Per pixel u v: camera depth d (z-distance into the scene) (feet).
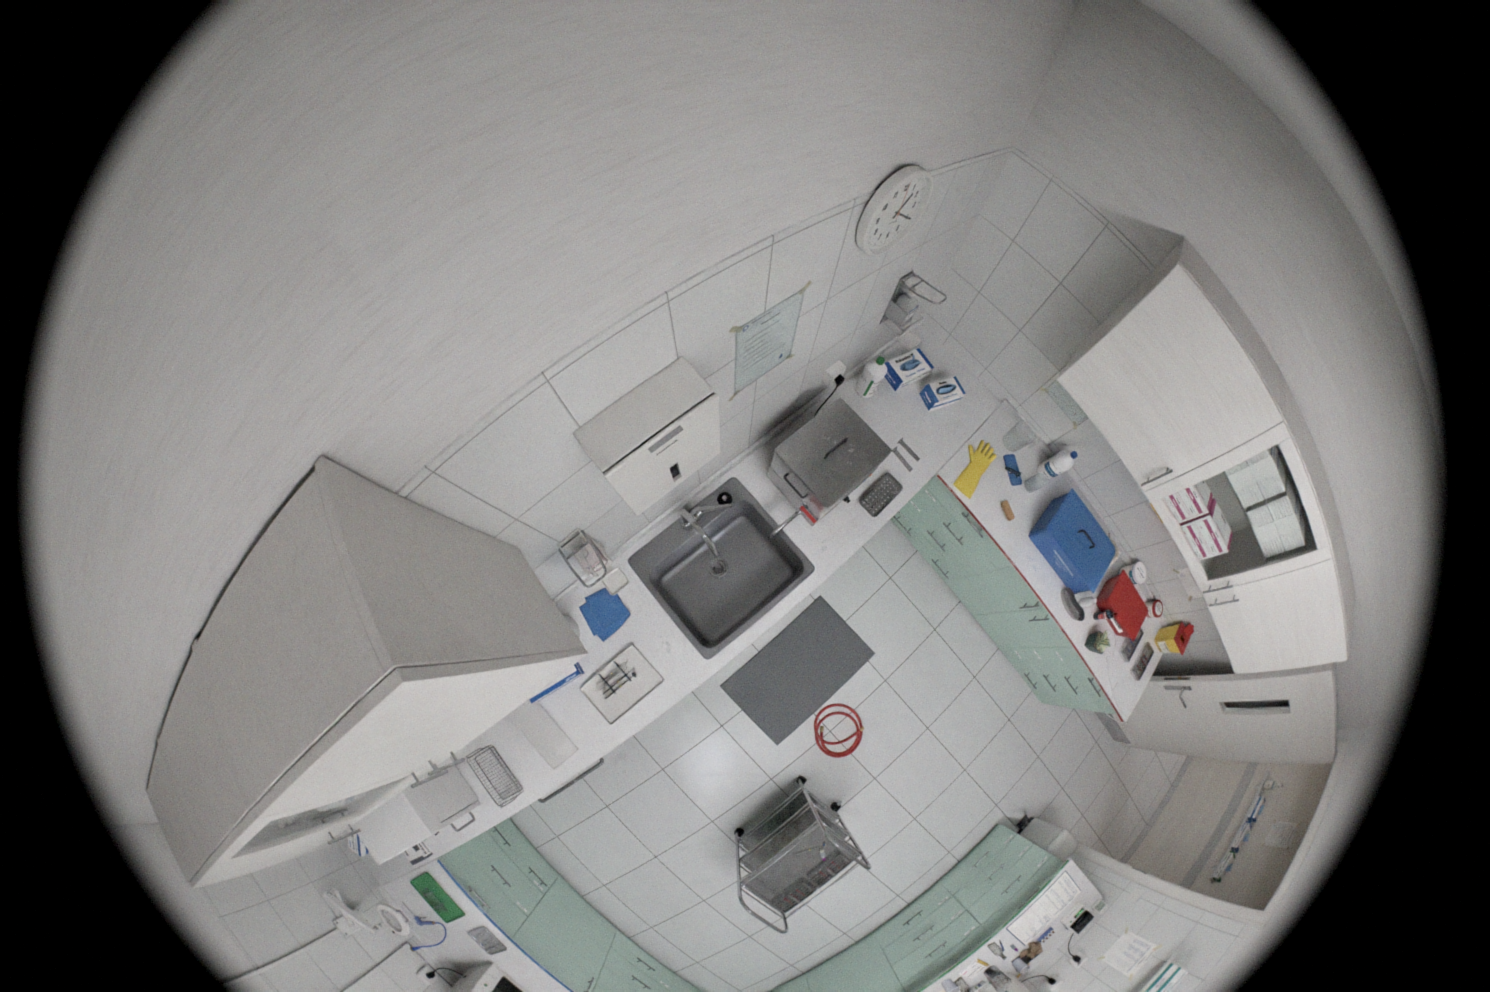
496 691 2.052
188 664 0.909
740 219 2.138
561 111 1.033
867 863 4.516
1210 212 1.731
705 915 5.940
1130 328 2.806
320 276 0.861
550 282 1.676
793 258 2.776
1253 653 2.432
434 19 0.469
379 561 1.375
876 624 7.965
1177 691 4.353
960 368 6.389
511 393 2.050
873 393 6.095
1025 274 4.379
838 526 5.552
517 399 2.093
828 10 1.092
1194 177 1.652
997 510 5.642
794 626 7.936
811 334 4.105
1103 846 5.792
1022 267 4.347
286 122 0.394
